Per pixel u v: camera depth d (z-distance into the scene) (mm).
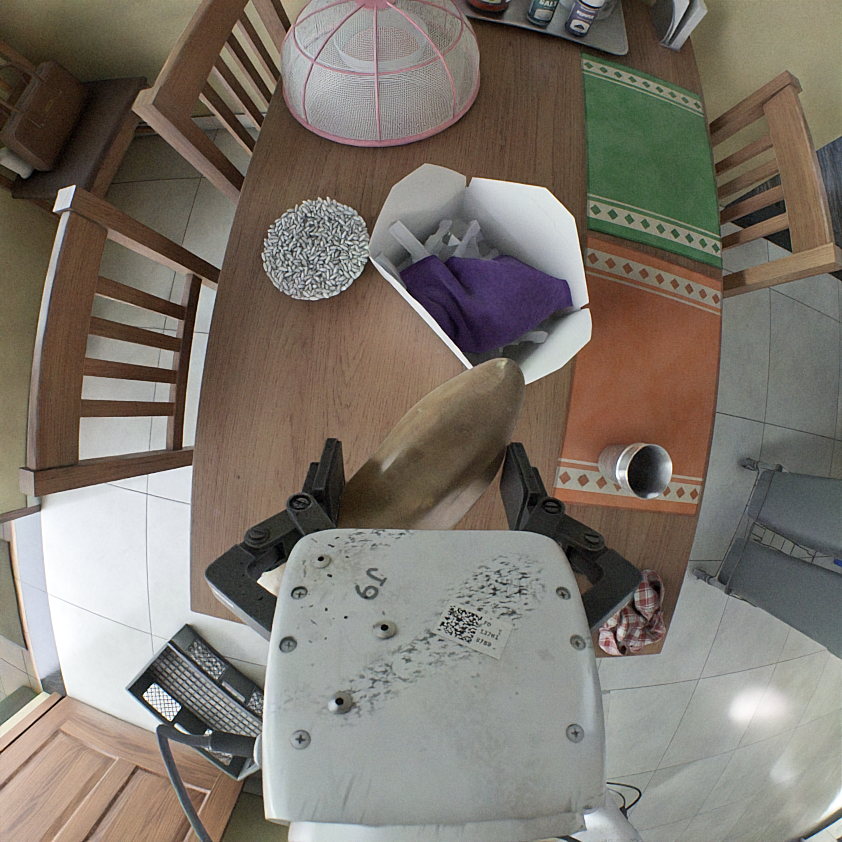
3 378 1018
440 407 198
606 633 551
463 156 536
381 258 456
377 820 60
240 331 532
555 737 78
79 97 723
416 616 107
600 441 553
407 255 527
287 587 117
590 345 549
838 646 646
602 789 67
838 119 582
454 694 87
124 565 1281
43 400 380
